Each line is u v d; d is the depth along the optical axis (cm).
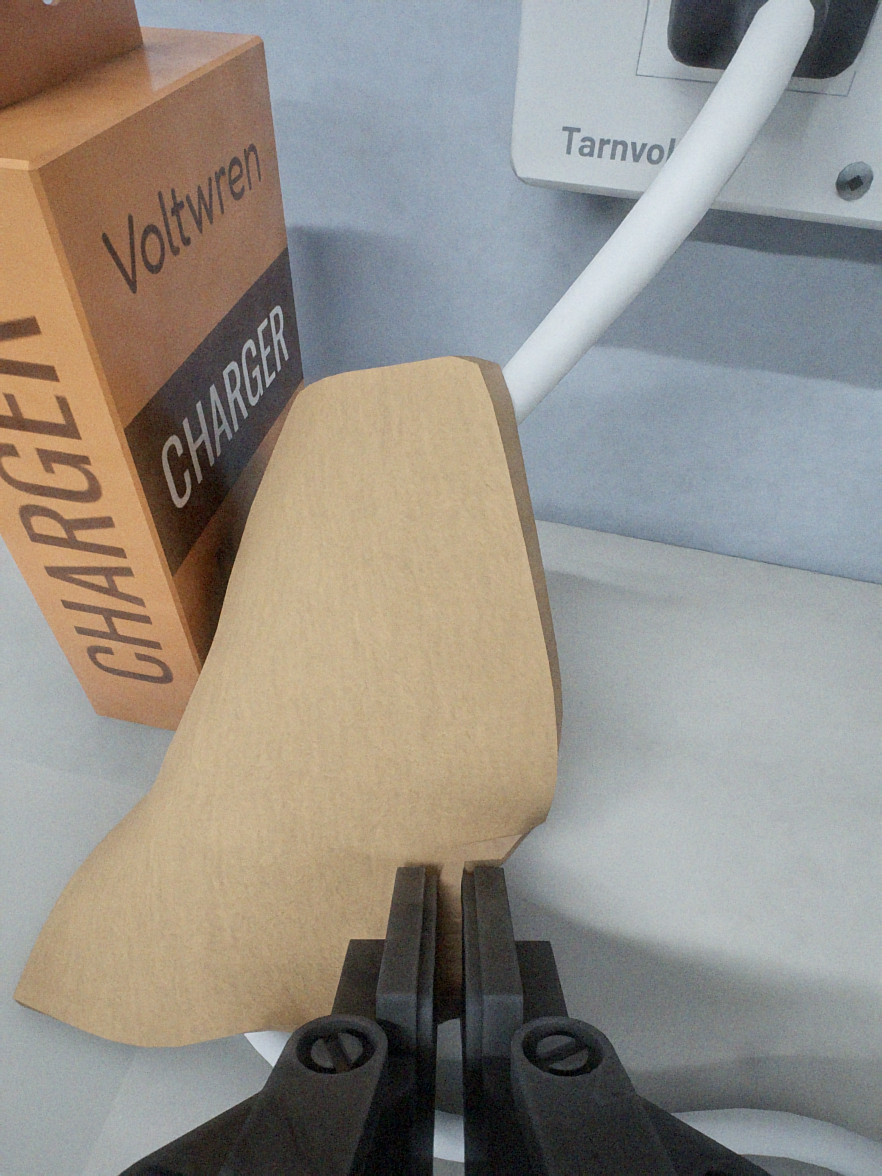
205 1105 13.2
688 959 15.1
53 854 16.2
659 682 19.8
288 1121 7.7
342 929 13.9
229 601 14.7
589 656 20.3
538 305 19.7
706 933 15.4
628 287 8.4
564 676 19.8
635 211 8.1
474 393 9.5
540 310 19.8
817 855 16.6
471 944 10.8
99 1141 12.8
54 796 17.1
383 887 13.9
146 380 12.1
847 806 17.5
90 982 13.8
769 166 13.2
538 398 9.7
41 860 16.1
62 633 16.2
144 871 13.8
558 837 16.8
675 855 16.5
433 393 10.0
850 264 17.2
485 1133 8.9
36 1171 12.5
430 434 10.3
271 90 17.7
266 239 15.5
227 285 14.3
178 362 13.0
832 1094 13.5
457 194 18.3
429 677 12.0
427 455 10.4
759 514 22.5
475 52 16.1
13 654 19.8
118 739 18.2
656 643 20.7
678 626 21.1
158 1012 13.2
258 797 13.3
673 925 15.5
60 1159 12.6
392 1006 9.4
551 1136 7.5
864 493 21.1
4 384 11.5
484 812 13.0
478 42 16.0
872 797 17.6
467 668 11.6
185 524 14.3
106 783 17.3
